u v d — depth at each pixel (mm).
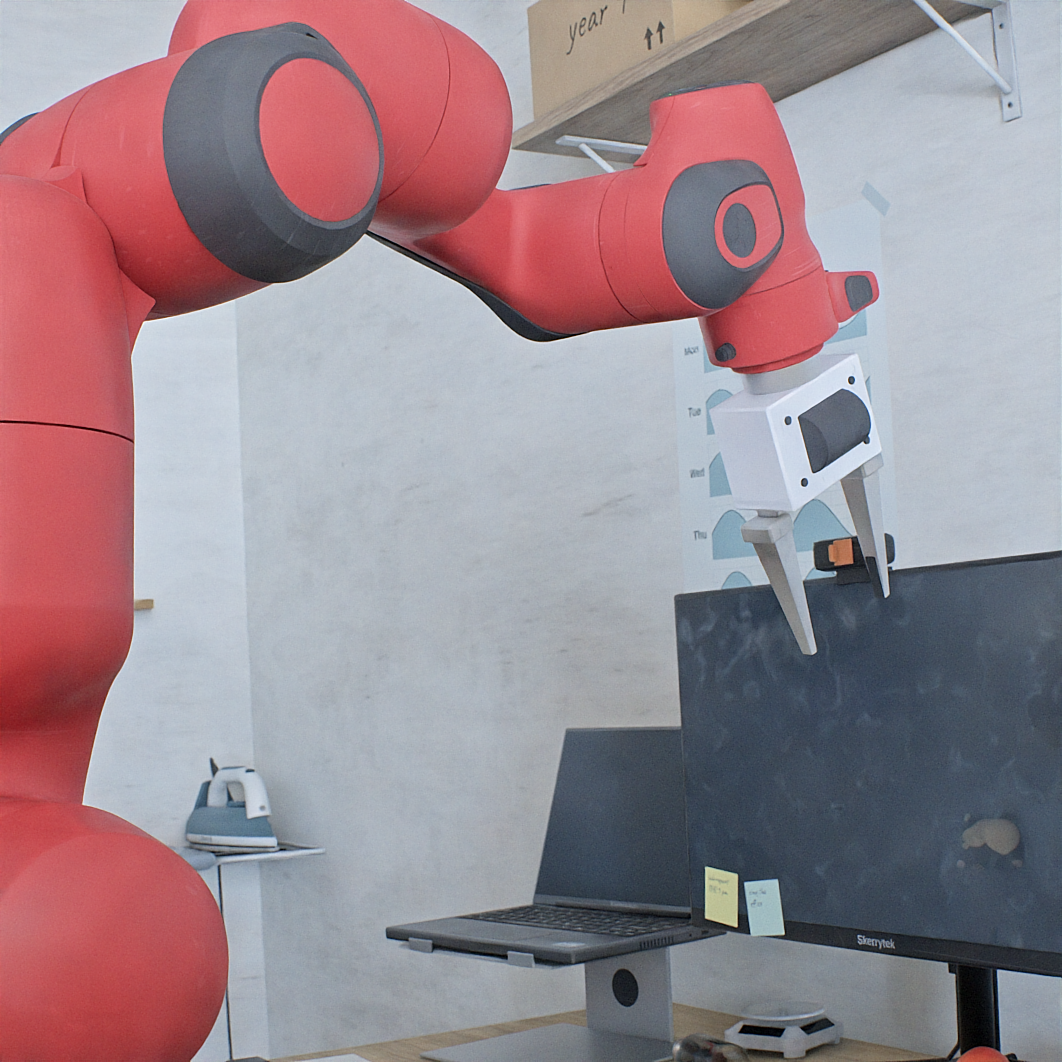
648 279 1047
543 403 2566
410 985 2925
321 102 707
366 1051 2004
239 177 690
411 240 986
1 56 3377
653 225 1034
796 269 1125
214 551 3501
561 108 2147
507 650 2654
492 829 2692
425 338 2876
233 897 3445
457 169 875
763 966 2130
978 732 1395
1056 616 1325
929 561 1892
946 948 1423
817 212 2048
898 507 1934
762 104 1106
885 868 1487
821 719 1560
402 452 2945
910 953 1459
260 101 693
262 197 695
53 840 595
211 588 3490
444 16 2824
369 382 3051
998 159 1800
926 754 1446
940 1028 1868
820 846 1559
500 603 2671
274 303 3406
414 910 2912
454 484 2793
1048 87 1738
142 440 3449
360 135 723
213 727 3462
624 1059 1868
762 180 1071
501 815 2669
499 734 2674
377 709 3026
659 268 1039
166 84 713
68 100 761
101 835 600
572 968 2499
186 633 3454
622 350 2393
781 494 1157
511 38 2643
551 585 2548
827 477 1177
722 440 1174
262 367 3455
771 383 1160
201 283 740
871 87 1965
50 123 755
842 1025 1904
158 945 587
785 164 1115
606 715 2427
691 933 1852
